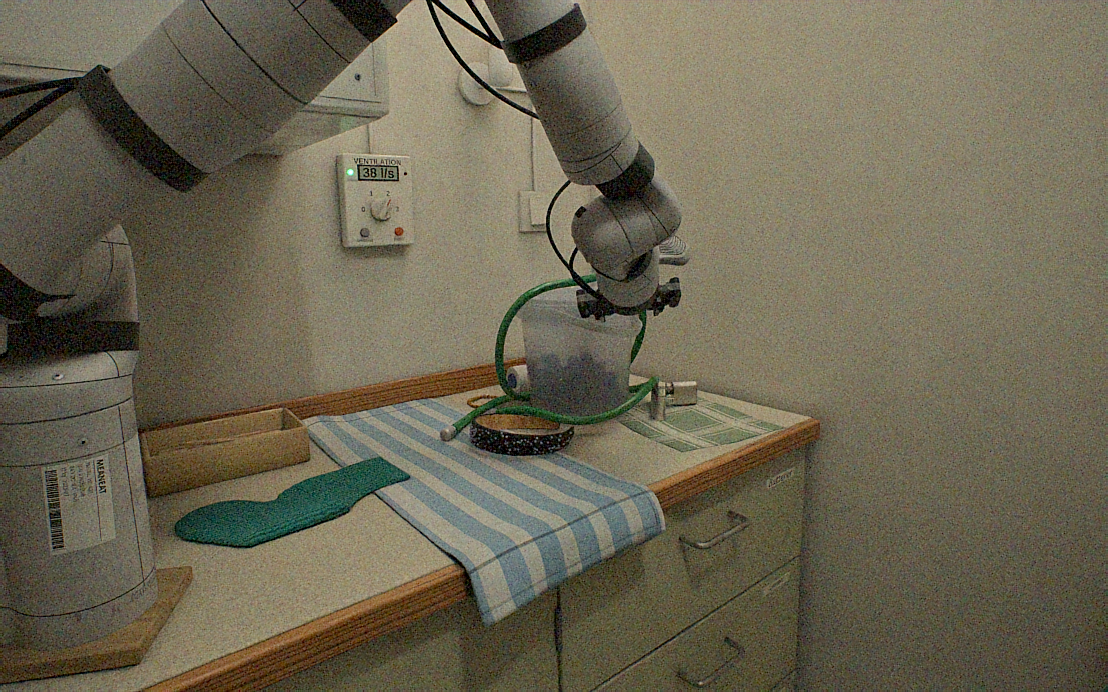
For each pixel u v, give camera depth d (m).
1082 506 0.721
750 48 0.996
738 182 1.041
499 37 1.040
